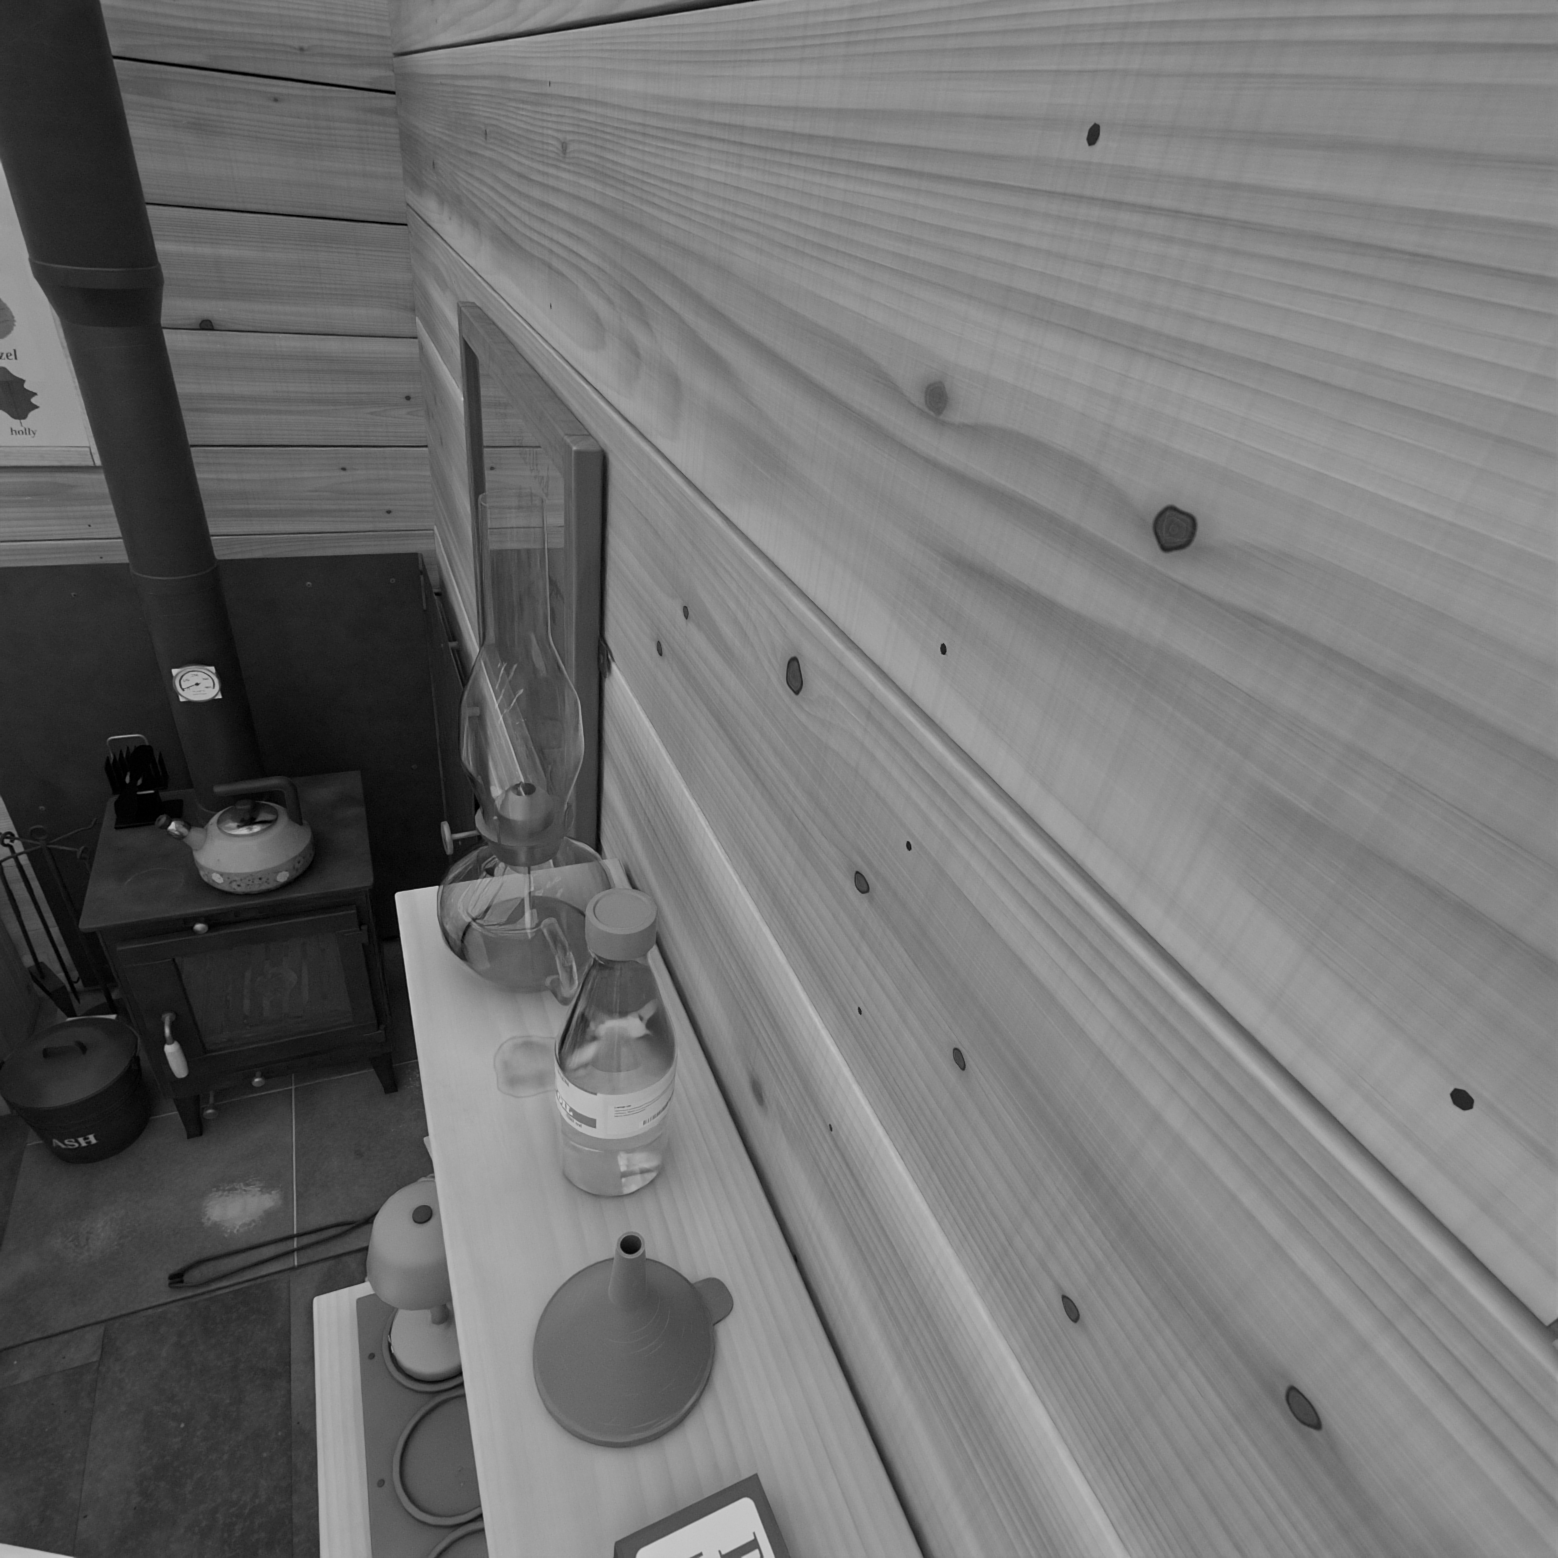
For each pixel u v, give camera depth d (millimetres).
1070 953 268
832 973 420
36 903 2039
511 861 591
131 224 1290
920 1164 368
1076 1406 294
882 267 311
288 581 1910
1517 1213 167
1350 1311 199
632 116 515
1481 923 166
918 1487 410
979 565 285
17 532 1720
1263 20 181
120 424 1406
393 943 2550
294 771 2154
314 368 1742
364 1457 844
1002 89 248
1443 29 153
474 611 1523
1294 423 186
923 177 285
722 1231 510
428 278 1482
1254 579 199
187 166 1517
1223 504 203
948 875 321
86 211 1246
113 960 1697
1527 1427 169
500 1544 389
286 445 1813
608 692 741
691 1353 439
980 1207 331
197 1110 1989
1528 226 146
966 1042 325
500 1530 393
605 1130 480
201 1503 1522
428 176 1319
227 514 1828
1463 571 161
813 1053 453
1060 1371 300
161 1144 2006
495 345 875
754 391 417
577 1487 408
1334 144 172
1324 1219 202
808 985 447
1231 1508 239
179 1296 1763
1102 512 236
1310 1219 206
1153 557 223
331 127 1553
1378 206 166
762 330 401
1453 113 153
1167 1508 261
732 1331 468
